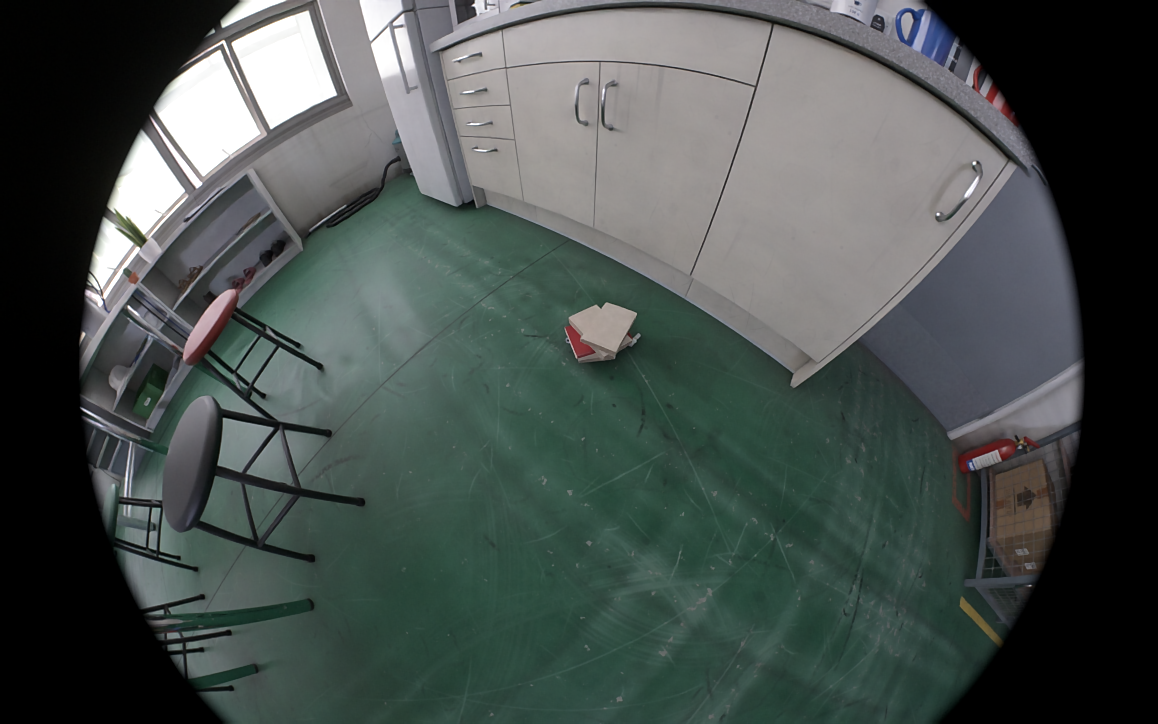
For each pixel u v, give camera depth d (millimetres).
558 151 729
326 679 260
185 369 720
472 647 408
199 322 357
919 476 542
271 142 763
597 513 590
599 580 509
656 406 729
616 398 741
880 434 651
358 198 1607
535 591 493
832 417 697
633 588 498
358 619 394
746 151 411
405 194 1542
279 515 345
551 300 924
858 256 378
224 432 598
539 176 868
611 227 851
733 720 274
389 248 1154
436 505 584
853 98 185
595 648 422
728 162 457
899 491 533
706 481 622
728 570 504
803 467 622
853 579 426
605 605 478
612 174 686
